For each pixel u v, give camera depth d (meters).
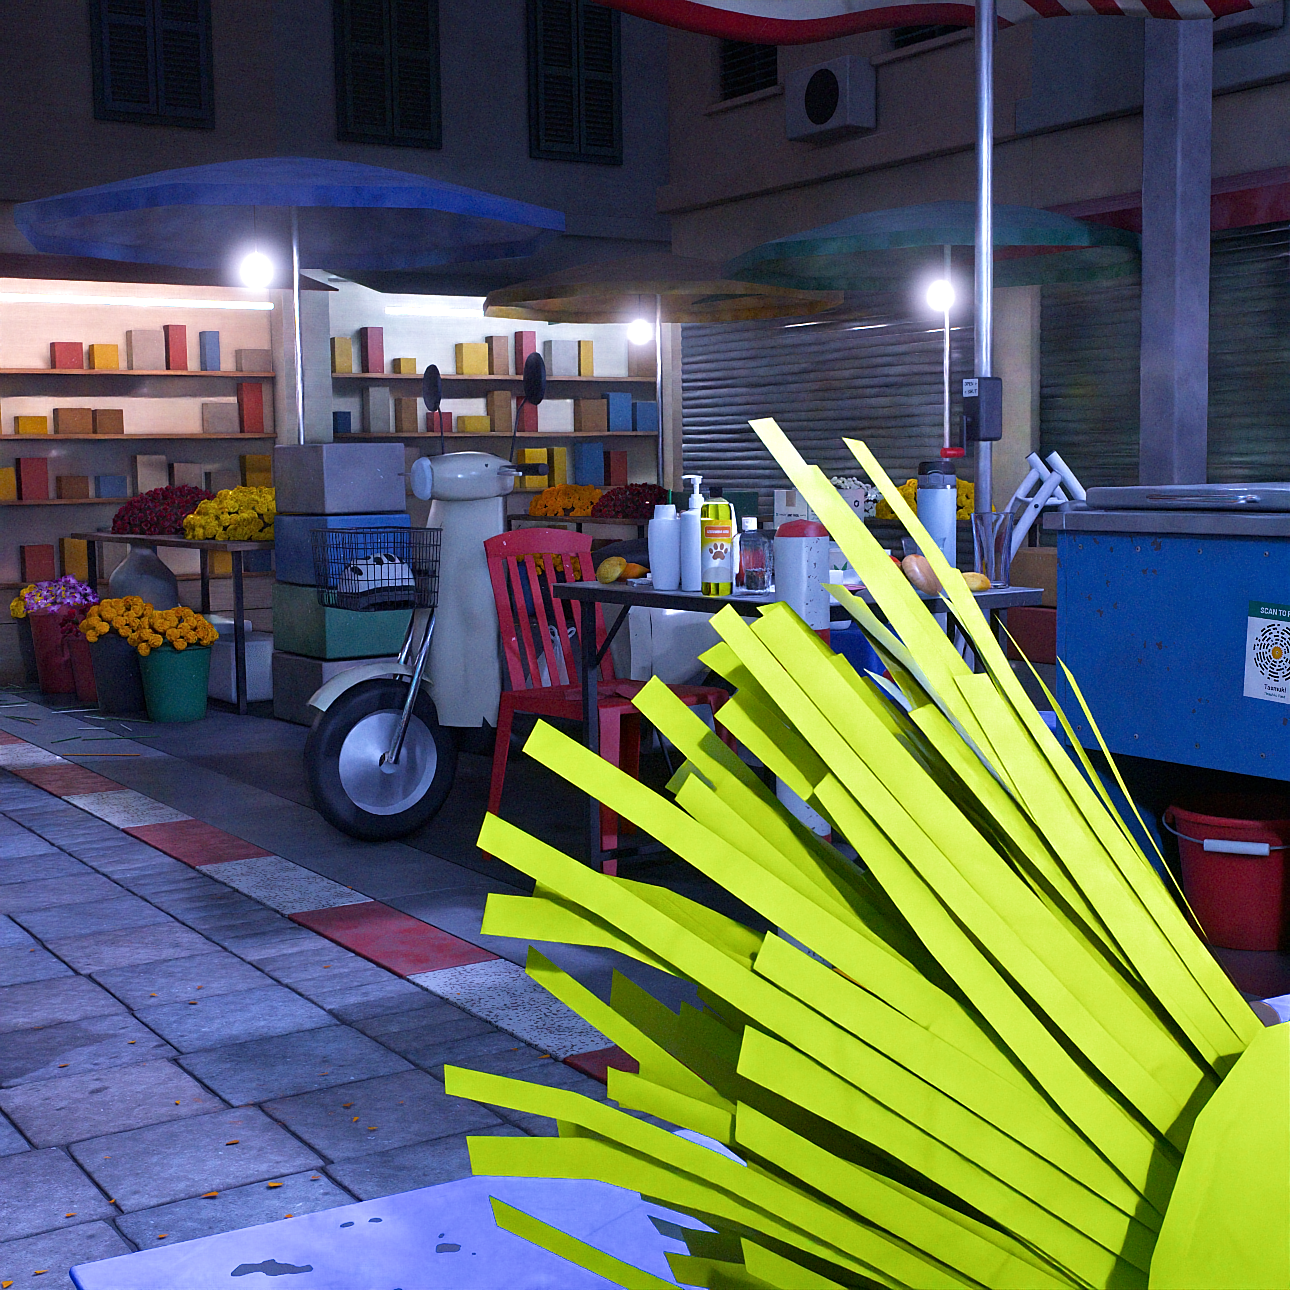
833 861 0.277
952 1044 0.252
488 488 4.754
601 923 0.280
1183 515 2.505
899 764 0.274
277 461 7.105
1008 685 0.291
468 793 5.482
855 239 8.970
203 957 3.699
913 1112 0.252
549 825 4.977
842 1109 0.257
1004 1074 0.248
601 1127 0.276
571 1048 3.076
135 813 5.243
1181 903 2.917
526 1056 3.051
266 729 6.891
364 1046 3.114
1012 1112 0.245
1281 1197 0.217
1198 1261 0.221
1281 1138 0.222
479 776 5.778
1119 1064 0.242
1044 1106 0.244
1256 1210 0.219
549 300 12.868
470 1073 0.287
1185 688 2.545
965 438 4.239
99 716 7.330
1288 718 2.404
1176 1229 0.224
